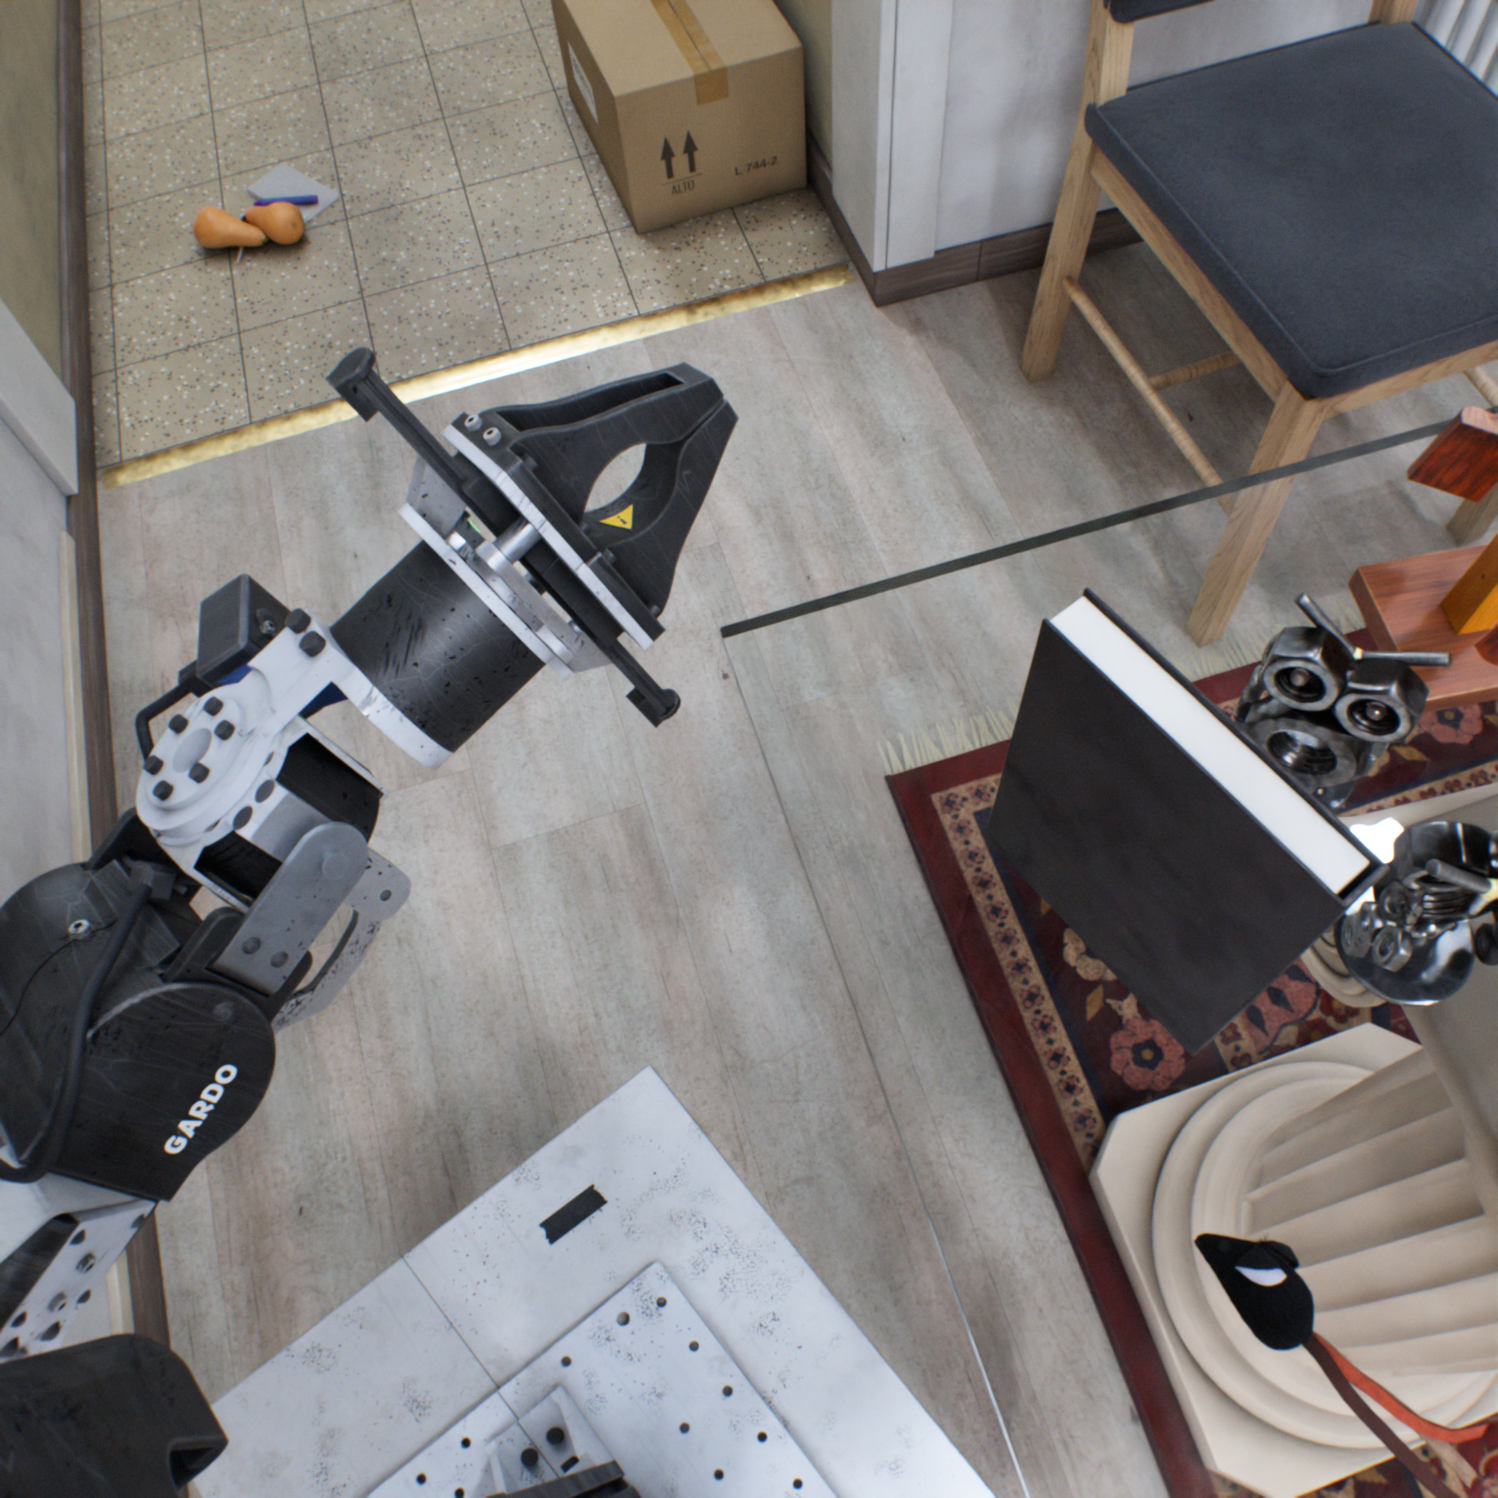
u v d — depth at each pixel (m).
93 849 1.441
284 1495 0.776
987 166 1.713
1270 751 0.634
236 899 0.387
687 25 1.818
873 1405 0.787
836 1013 1.387
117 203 2.085
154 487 1.783
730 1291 0.823
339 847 0.374
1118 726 0.471
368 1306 0.828
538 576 0.408
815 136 1.941
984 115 1.636
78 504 1.697
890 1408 0.786
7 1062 0.362
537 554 0.397
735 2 1.841
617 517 0.421
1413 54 1.364
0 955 0.385
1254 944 0.481
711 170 1.912
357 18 2.296
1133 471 1.709
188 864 0.367
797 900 1.449
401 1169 1.329
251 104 2.191
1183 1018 0.577
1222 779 0.442
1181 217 1.267
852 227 1.832
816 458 1.743
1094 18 1.289
